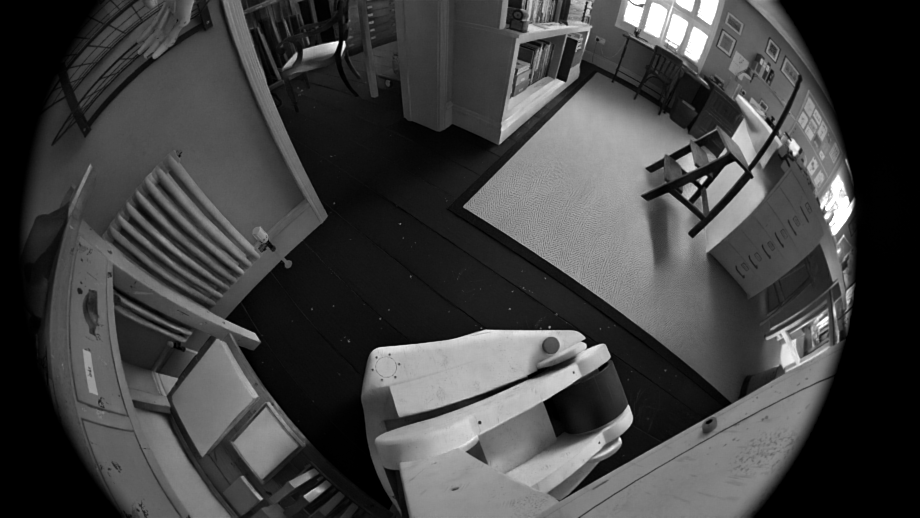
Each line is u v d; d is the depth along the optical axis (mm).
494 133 1409
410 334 892
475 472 168
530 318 920
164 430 378
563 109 1754
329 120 1630
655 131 1769
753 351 650
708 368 697
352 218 1161
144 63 200
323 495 421
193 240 590
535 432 410
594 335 871
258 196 798
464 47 1105
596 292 961
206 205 551
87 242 155
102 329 133
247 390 540
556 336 523
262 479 414
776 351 558
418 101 1418
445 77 1216
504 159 1374
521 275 1015
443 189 1253
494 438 388
